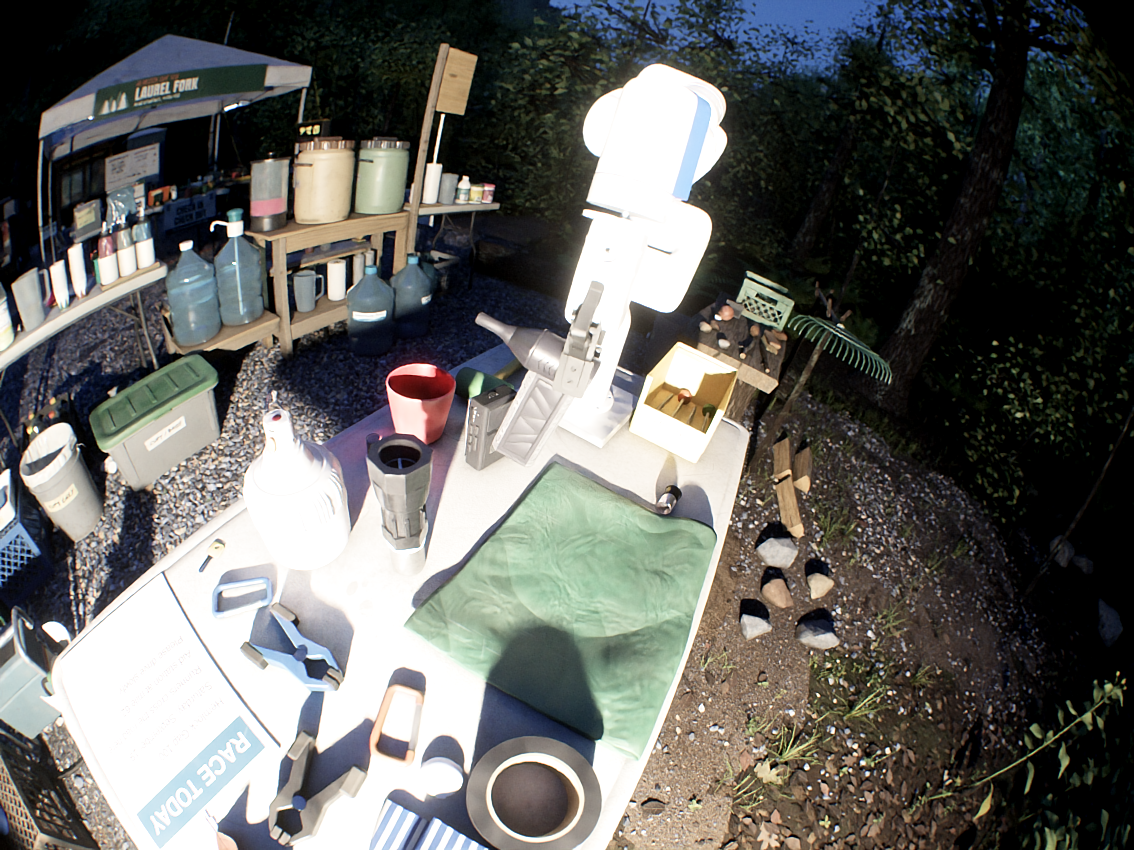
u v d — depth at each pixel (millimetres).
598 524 597
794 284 5563
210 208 2648
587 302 337
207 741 235
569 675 404
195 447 1297
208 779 207
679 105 259
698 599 514
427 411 581
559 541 556
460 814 280
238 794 214
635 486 686
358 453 588
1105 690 376
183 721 235
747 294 2064
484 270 3658
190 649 294
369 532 492
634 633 459
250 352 1917
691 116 269
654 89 252
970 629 1584
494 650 410
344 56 4910
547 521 577
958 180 5261
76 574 709
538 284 3448
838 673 1224
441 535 520
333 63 4606
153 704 228
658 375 834
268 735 271
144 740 194
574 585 508
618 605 496
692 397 948
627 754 359
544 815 297
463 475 611
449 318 2736
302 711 306
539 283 3433
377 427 642
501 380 730
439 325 2628
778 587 1479
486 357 897
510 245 4767
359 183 1875
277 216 1512
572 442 735
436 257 3065
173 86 1344
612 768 347
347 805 253
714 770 967
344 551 460
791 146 8714
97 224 1540
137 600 295
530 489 620
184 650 289
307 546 389
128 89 930
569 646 438
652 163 287
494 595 469
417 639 407
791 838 789
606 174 303
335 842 221
